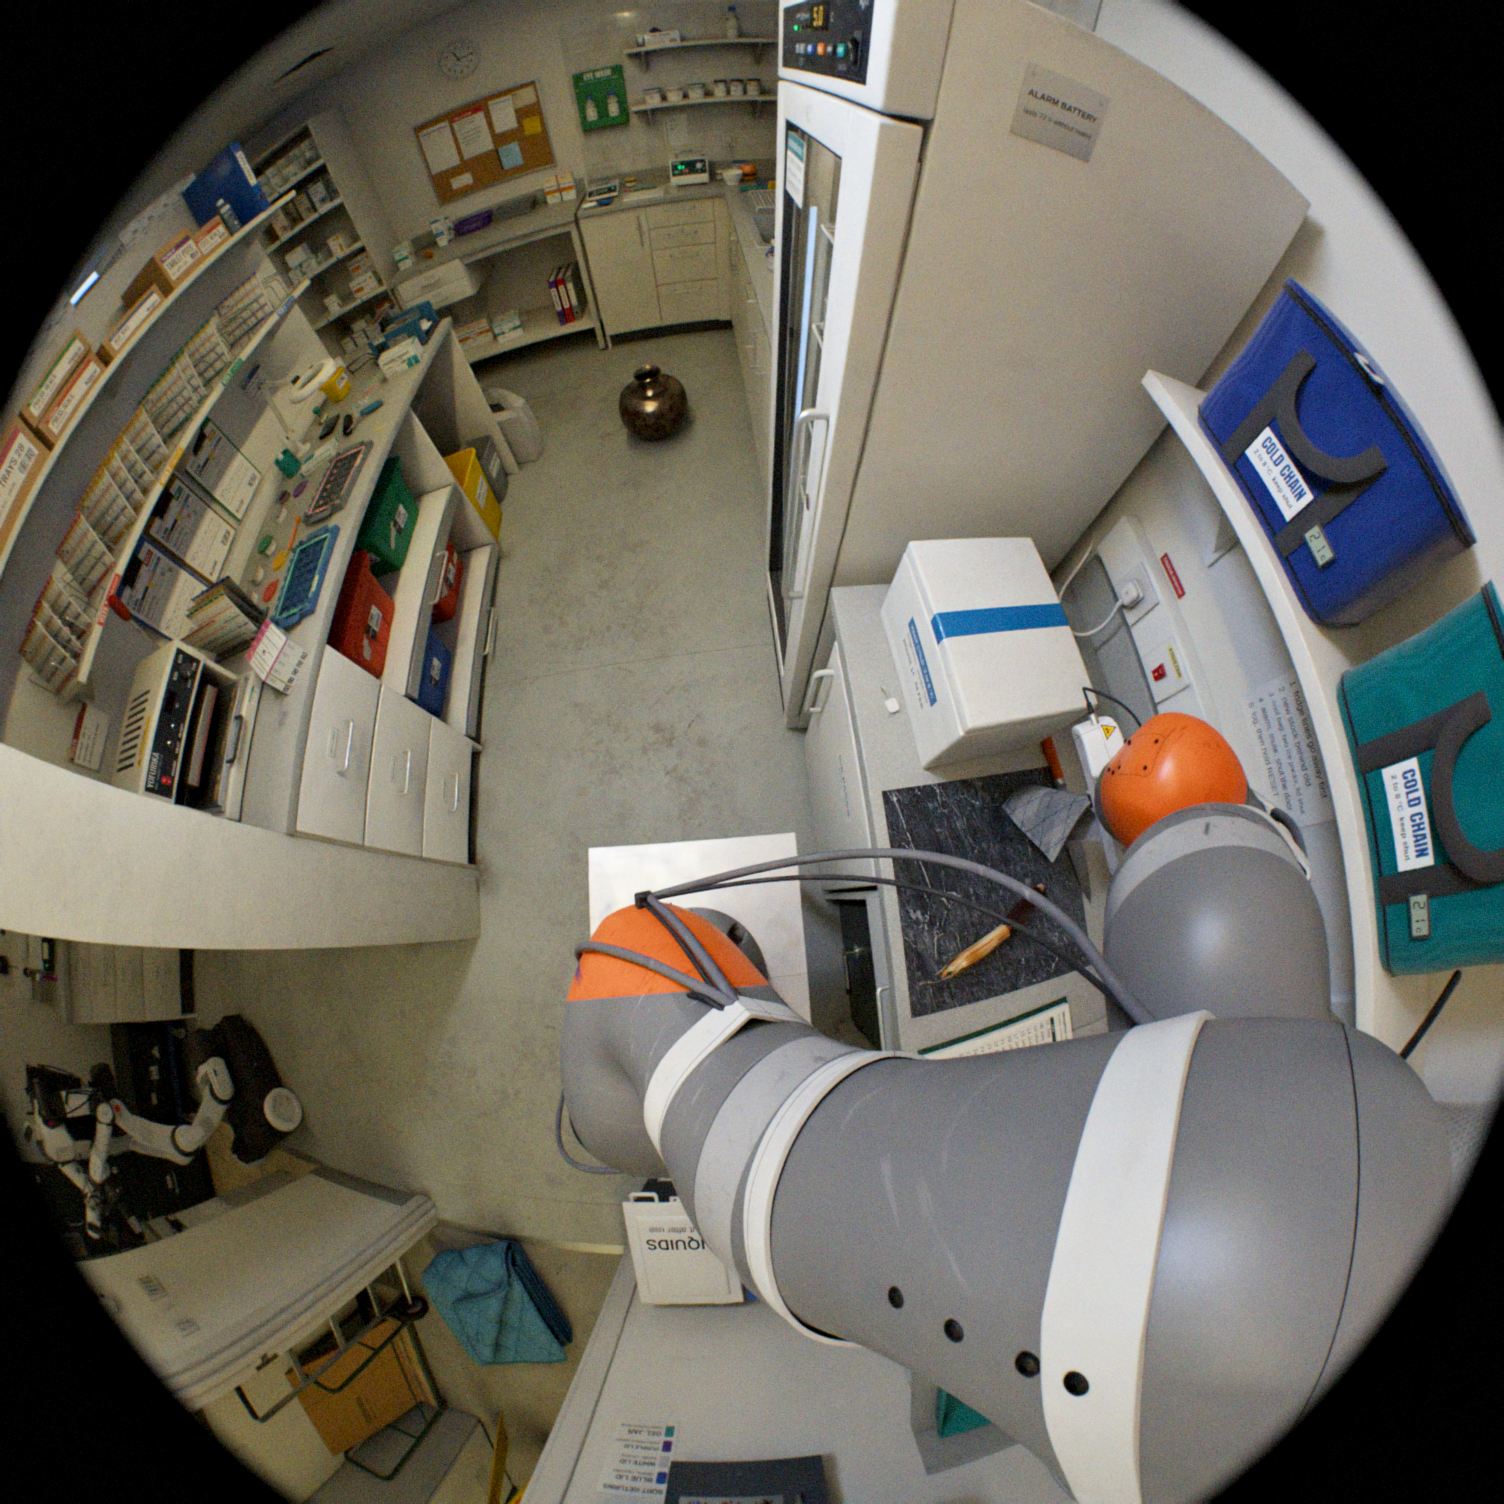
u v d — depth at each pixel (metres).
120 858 0.338
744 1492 0.304
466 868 1.540
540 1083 1.424
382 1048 1.431
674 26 0.878
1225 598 0.492
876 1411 0.494
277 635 0.781
